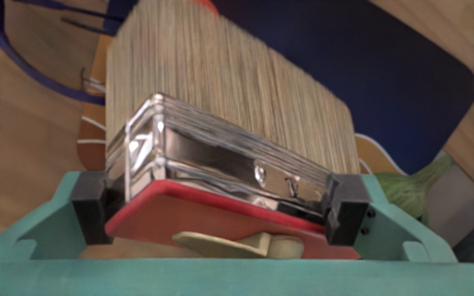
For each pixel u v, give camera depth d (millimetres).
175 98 85
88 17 220
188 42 93
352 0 213
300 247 115
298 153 119
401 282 68
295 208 109
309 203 115
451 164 254
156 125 80
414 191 259
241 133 99
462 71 240
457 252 342
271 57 122
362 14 219
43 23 220
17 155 288
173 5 91
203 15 101
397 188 257
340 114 151
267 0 215
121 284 65
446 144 282
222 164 92
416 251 85
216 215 92
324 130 136
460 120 265
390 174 269
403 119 268
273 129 112
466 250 337
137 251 358
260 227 104
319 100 140
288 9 219
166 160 78
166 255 362
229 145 94
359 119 270
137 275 67
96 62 241
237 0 216
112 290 64
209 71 97
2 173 298
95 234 105
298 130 122
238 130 98
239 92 104
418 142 280
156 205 83
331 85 254
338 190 102
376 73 246
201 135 88
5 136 276
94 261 70
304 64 244
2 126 270
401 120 269
